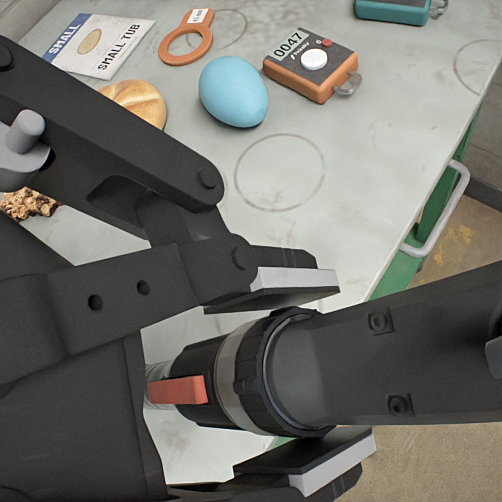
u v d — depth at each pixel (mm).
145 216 100
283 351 108
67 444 56
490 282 68
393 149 363
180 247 83
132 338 71
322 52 388
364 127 378
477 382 70
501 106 877
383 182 352
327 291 118
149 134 86
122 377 67
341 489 102
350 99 394
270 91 420
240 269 93
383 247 330
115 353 67
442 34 403
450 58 389
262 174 382
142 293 70
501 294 67
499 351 53
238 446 296
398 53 405
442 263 1166
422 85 383
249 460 105
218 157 401
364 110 386
